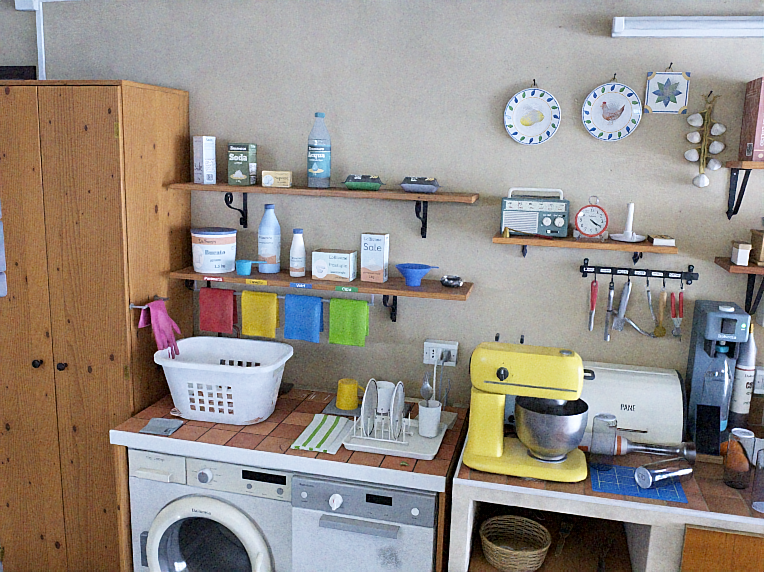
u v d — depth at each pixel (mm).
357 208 2518
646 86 2203
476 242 2435
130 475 2294
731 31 2084
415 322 2541
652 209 2273
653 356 2355
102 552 2517
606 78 2237
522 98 2299
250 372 2184
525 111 2309
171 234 2549
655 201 2266
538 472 1850
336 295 2598
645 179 2262
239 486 2188
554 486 1836
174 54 2586
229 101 2566
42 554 2590
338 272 2402
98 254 2296
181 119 2557
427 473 1979
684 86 2175
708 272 2265
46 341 2411
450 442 2198
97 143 2224
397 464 2030
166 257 2527
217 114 2587
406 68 2388
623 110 2234
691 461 1965
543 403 1885
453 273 2474
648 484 1805
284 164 2557
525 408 2006
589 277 2361
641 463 1989
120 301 2307
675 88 2182
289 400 2525
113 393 2380
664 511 1737
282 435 2213
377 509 2018
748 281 2234
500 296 2448
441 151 2408
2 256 594
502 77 2315
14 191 2334
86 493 2486
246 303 2446
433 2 2326
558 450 1849
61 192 2289
